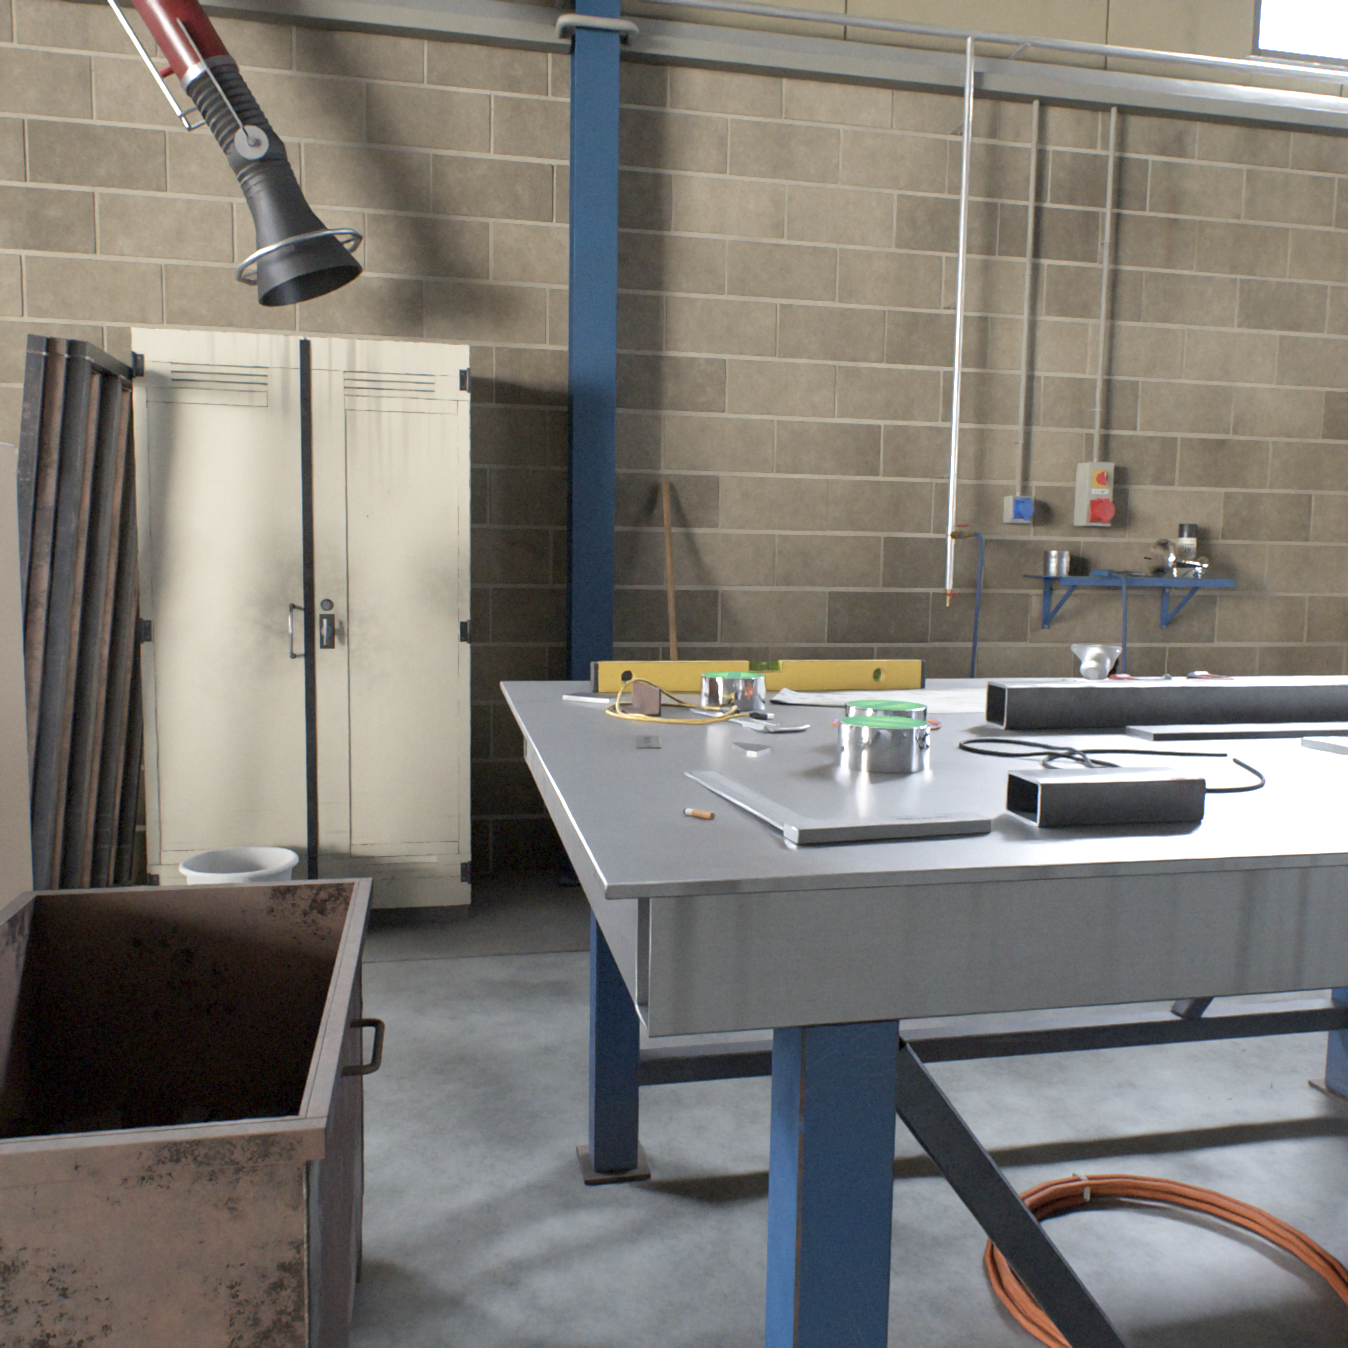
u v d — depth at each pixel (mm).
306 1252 1032
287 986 1751
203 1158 988
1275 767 1288
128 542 3290
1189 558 4287
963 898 890
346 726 3282
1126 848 910
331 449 3198
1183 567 4110
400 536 3265
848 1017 880
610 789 1107
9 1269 984
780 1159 932
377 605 3271
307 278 3456
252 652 3215
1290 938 955
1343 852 911
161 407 3102
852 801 1070
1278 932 952
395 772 3329
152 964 1707
